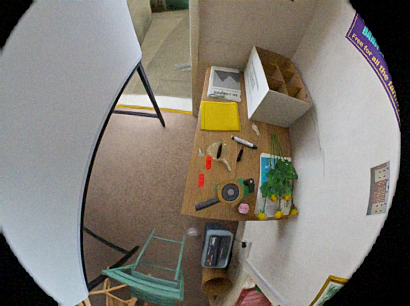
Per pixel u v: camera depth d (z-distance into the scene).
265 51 0.550
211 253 0.684
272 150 0.570
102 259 0.841
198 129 0.616
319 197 0.306
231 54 0.694
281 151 0.545
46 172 0.197
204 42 0.651
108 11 0.243
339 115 0.254
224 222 1.061
